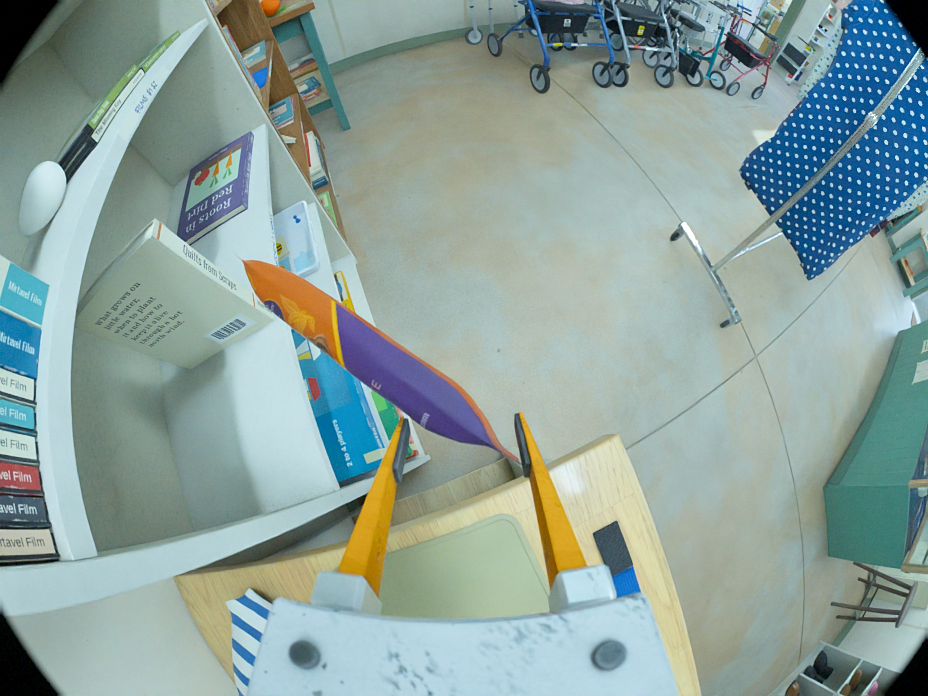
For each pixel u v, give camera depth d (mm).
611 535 253
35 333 57
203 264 257
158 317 259
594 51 1687
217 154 486
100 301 178
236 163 470
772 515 908
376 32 1465
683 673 195
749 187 793
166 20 159
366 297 1183
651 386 1080
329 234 996
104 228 276
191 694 116
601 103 1478
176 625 185
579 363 1107
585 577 66
